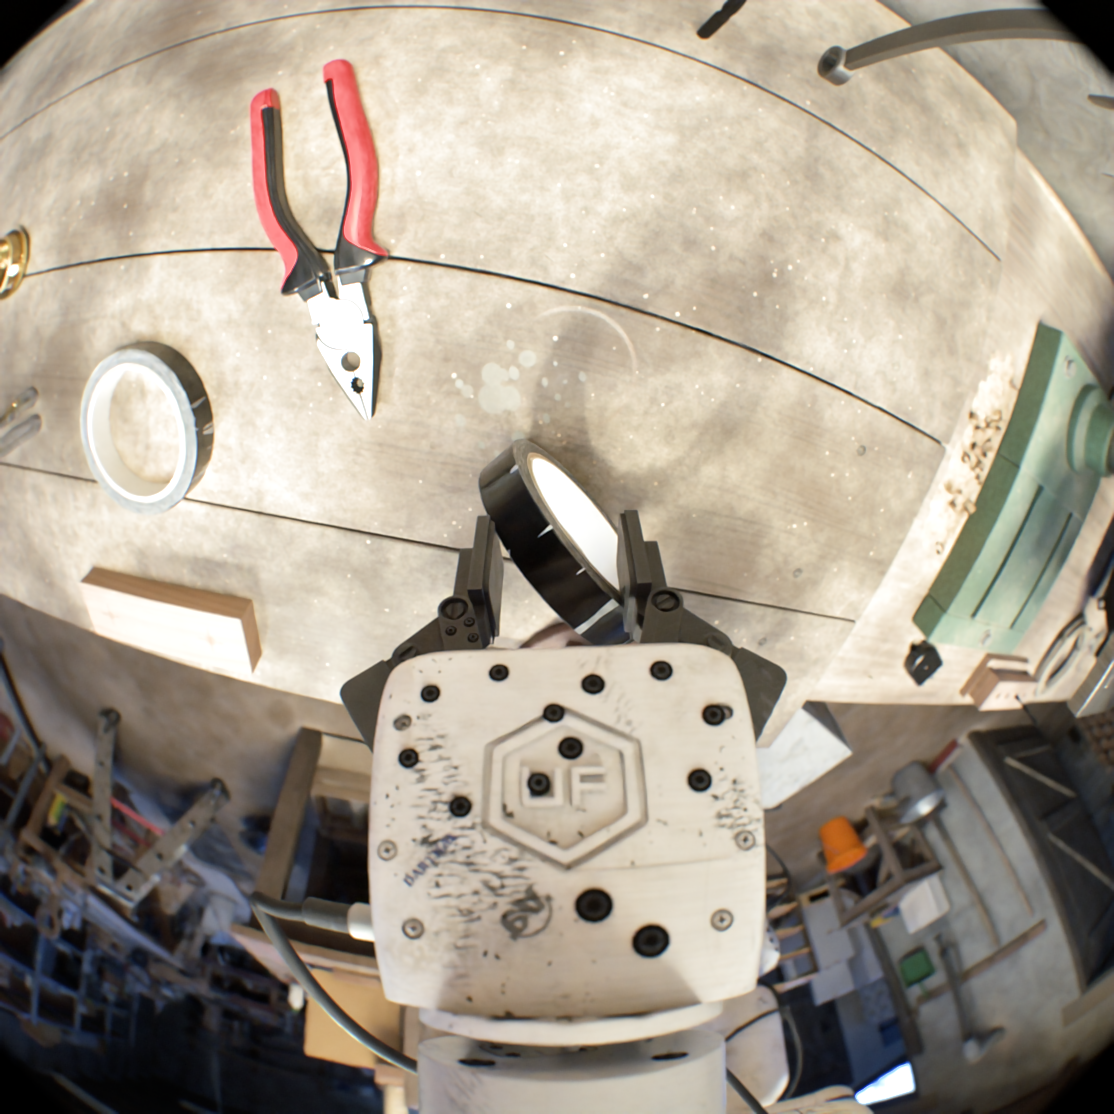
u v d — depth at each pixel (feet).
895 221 0.649
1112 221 0.393
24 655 4.673
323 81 0.481
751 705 0.479
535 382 0.815
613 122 0.581
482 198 0.645
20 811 5.416
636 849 0.326
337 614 1.033
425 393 0.809
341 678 1.131
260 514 0.901
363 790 6.067
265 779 5.999
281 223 0.581
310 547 0.944
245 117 0.487
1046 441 0.881
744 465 0.916
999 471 1.007
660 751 0.381
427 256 0.688
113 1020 6.435
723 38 0.470
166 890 8.443
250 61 0.413
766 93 0.533
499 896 0.304
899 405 0.856
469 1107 0.173
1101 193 0.341
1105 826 6.194
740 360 0.809
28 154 0.289
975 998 3.799
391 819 0.351
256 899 0.347
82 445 0.754
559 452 0.883
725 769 0.369
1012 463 0.958
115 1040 4.657
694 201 0.658
